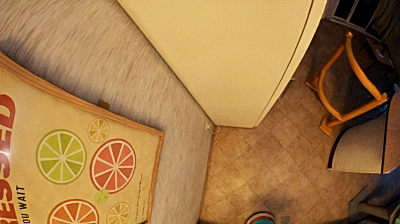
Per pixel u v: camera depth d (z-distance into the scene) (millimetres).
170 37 401
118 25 288
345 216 660
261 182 1356
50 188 120
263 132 1561
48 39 119
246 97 769
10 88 58
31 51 90
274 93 652
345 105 1237
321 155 1198
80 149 215
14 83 65
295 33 274
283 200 1179
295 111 1508
